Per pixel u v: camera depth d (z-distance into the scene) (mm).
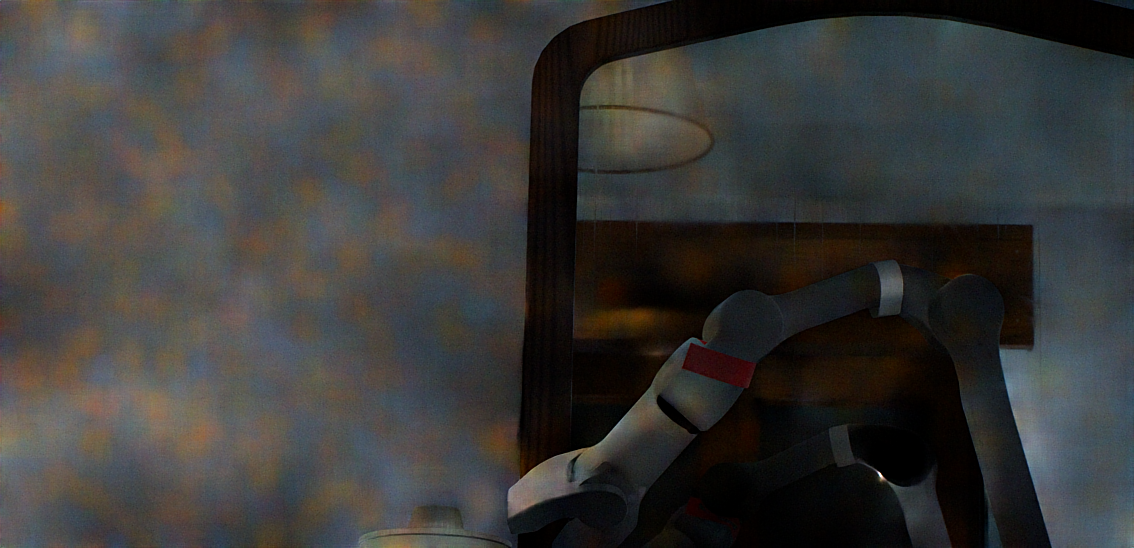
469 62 3238
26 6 3300
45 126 3264
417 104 3232
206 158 3239
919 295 2733
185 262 3213
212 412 3171
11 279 3226
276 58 3259
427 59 3243
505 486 3124
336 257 3200
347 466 3144
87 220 3235
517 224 3190
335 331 3180
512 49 3237
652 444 2671
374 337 3175
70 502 3162
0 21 3298
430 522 2822
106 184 3242
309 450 3152
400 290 3185
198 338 3192
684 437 2670
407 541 2773
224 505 3146
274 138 3238
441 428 3145
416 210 3204
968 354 2697
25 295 3221
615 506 2698
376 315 3180
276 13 3271
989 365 2698
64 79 3275
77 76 3275
